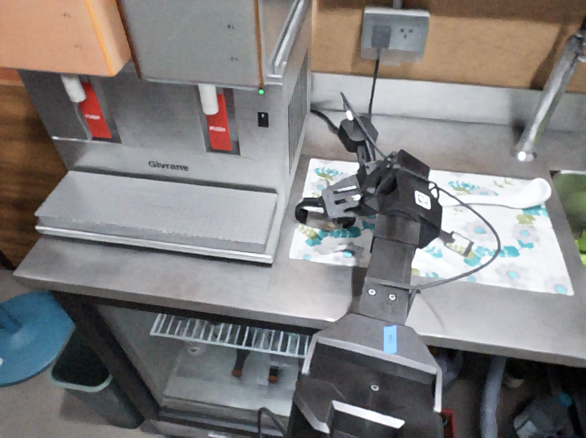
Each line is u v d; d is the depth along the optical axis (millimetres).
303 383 291
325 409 269
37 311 1636
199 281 669
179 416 1165
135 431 1378
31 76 636
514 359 1478
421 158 877
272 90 587
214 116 627
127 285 664
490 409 1240
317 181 825
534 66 867
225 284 665
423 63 899
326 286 663
